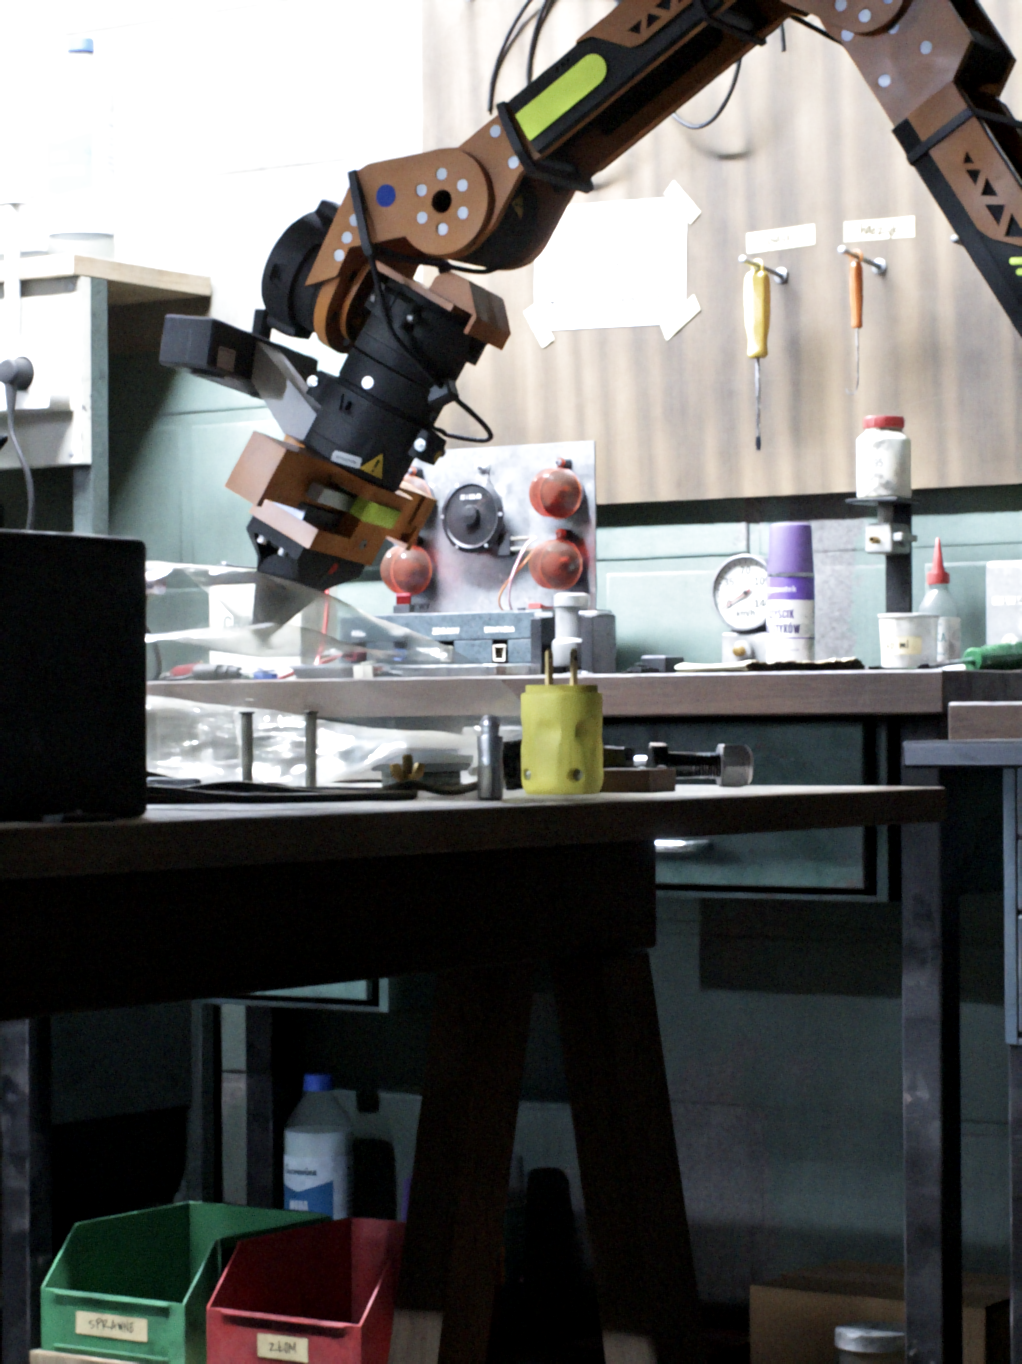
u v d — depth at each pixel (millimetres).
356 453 1714
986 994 3505
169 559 4131
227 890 1503
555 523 3665
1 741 1184
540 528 3676
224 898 1502
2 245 4289
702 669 3240
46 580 1205
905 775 3015
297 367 1801
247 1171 3975
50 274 3900
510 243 1705
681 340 3700
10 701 1188
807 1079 3625
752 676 3047
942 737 3001
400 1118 3929
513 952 1695
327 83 3999
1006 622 3358
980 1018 3509
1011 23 3479
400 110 3939
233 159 4078
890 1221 3566
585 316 3770
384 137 3951
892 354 3554
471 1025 1778
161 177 4143
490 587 3713
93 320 3907
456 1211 1783
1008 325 3478
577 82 1649
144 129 4159
